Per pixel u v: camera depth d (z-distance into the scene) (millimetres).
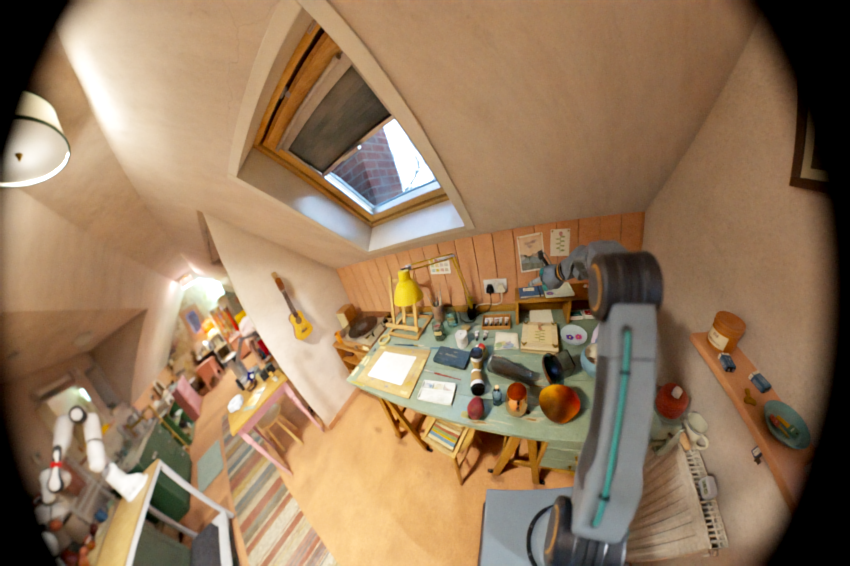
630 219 548
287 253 1432
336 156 822
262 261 1241
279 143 643
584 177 490
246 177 646
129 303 879
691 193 222
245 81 278
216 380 3474
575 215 688
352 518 895
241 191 710
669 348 371
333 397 1725
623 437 126
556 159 470
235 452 1490
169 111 238
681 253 307
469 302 1168
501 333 940
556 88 281
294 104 512
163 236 1055
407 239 1158
